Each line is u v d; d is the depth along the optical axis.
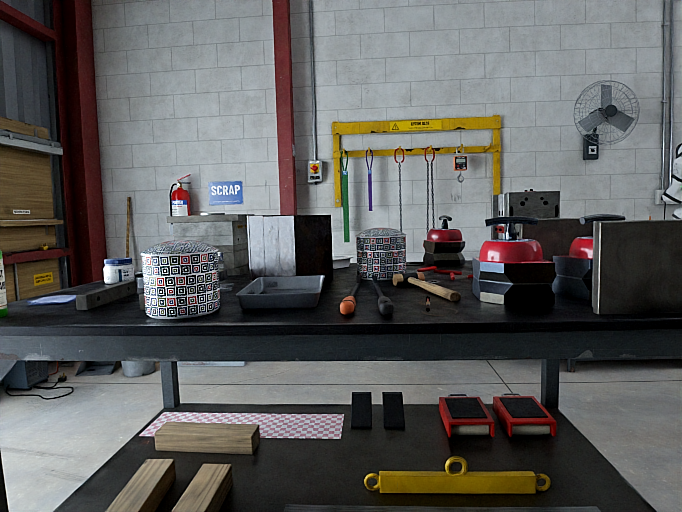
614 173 3.403
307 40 3.482
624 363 3.042
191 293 0.974
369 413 1.853
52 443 2.153
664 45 3.278
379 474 1.381
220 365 3.281
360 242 1.477
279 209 3.619
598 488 1.350
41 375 2.972
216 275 1.038
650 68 3.314
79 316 1.024
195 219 1.697
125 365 3.079
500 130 3.438
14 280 3.080
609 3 3.293
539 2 3.331
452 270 1.658
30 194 3.250
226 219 1.689
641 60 3.313
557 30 3.339
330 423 1.860
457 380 2.856
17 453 2.057
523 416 1.688
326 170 3.563
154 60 3.583
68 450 2.084
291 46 3.495
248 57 3.527
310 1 3.433
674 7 3.260
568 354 0.892
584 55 3.341
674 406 2.344
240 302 1.045
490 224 1.082
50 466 1.943
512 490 1.343
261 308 1.048
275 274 1.429
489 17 3.367
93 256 3.575
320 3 3.449
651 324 0.836
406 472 1.386
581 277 1.054
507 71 3.394
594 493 1.326
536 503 1.295
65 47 3.510
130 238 3.733
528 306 0.992
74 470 1.911
